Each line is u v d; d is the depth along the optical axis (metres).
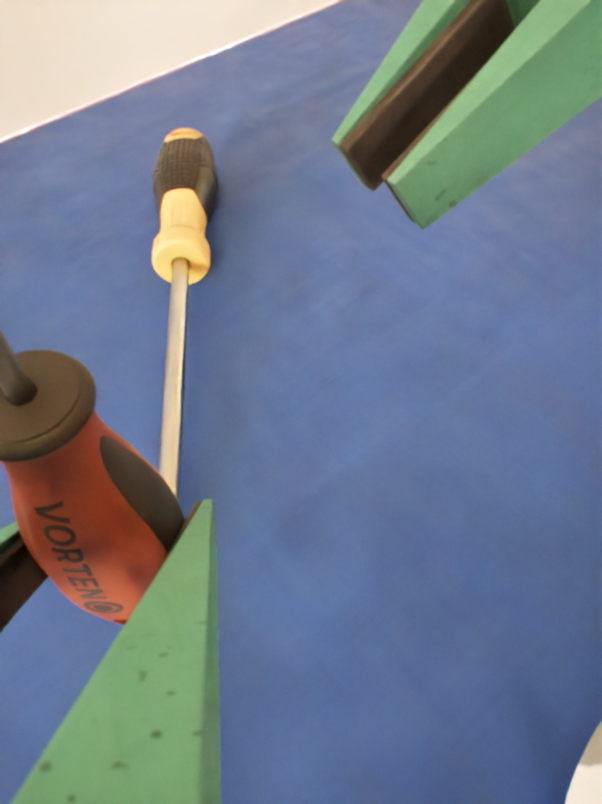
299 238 0.319
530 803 0.157
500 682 0.175
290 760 0.168
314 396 0.250
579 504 0.207
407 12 0.497
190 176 0.313
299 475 0.227
